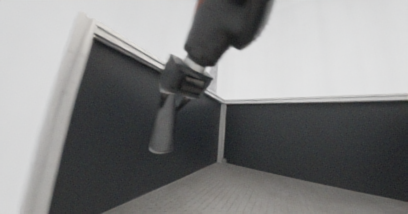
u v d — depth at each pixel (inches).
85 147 13.36
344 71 33.38
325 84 35.22
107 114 15.33
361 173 26.00
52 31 17.92
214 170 34.12
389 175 23.80
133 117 18.24
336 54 35.06
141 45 30.59
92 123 13.98
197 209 17.20
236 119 43.90
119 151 16.43
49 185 9.99
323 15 38.67
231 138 43.45
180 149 26.97
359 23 33.35
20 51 15.41
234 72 52.52
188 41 10.51
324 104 31.99
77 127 12.83
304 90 37.83
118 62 16.53
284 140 35.18
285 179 31.16
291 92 39.68
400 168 23.21
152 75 21.21
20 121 15.35
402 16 28.83
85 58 12.36
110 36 14.37
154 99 21.50
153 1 33.60
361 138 27.12
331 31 36.73
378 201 21.99
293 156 33.30
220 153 42.81
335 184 27.84
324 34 37.60
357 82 31.48
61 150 10.77
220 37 9.61
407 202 21.85
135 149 18.36
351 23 34.36
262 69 46.33
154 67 20.89
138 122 18.90
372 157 25.62
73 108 12.59
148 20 32.28
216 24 9.00
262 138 38.33
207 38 9.72
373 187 24.63
